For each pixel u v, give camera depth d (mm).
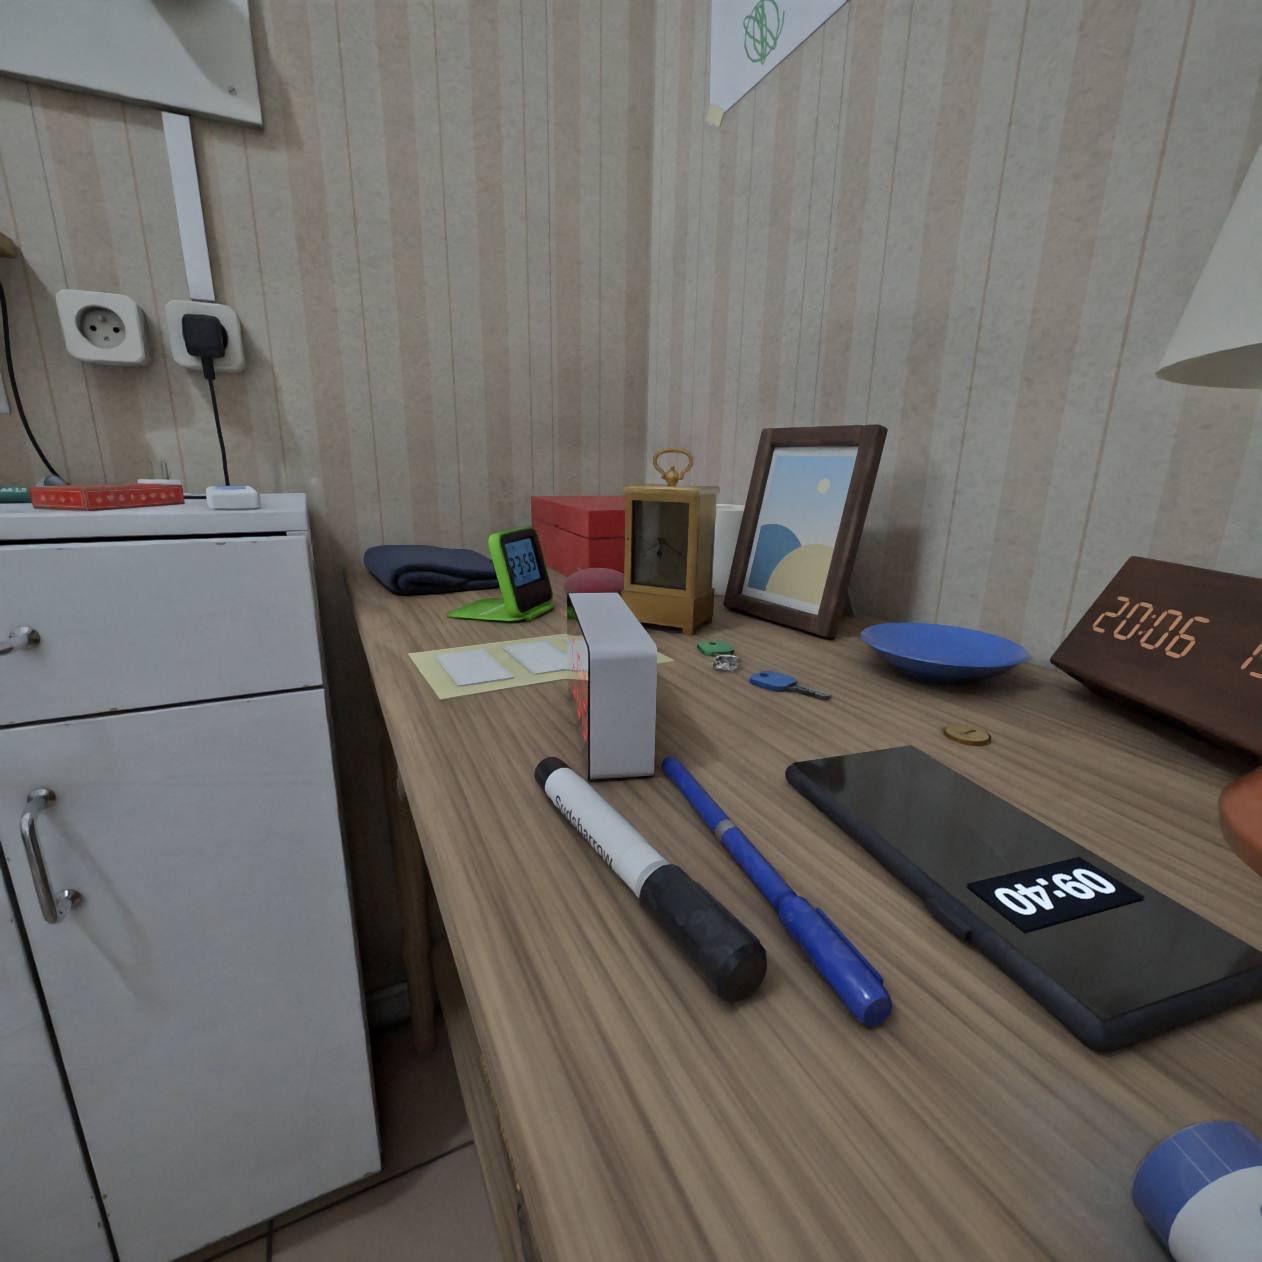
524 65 796
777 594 570
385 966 1019
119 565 502
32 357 665
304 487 804
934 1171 132
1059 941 183
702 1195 127
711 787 284
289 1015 656
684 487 508
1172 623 344
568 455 945
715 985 167
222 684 554
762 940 194
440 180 787
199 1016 616
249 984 630
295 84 704
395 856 889
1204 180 366
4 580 474
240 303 730
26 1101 567
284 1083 672
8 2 588
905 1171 132
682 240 849
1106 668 365
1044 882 207
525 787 281
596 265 895
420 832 266
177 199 676
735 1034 163
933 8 501
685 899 186
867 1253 118
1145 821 263
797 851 239
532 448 918
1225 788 262
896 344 564
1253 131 346
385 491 847
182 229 683
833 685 414
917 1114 143
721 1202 126
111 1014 581
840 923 202
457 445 872
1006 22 454
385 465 839
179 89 653
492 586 689
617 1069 153
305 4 691
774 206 685
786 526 567
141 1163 627
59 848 531
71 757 519
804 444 549
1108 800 279
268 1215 703
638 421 980
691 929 178
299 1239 755
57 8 602
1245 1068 156
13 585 477
